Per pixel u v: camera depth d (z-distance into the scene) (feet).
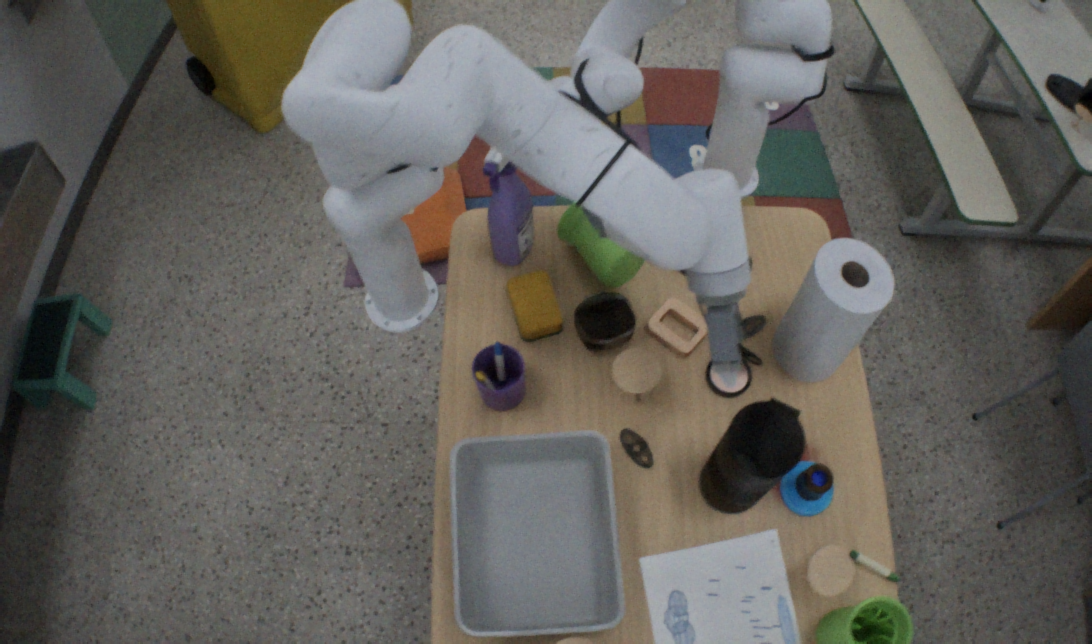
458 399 3.450
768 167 7.183
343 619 5.018
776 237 3.916
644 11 2.804
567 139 2.046
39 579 4.952
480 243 3.905
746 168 3.865
